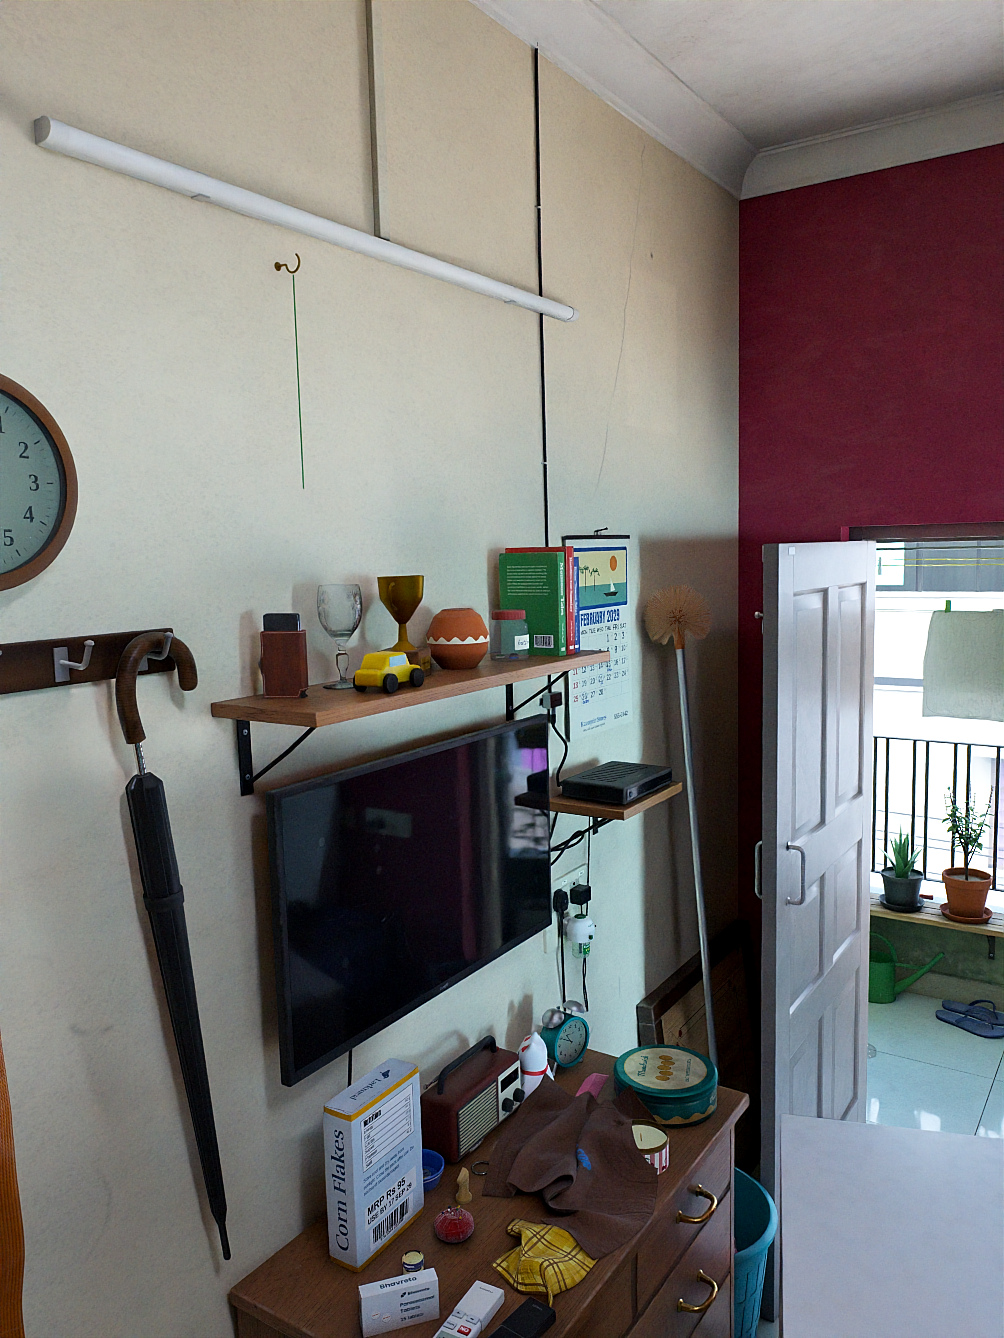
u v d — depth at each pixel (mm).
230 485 1410
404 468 1722
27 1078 1196
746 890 3138
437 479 1799
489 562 1945
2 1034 1168
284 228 1472
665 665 2634
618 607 2372
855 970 2898
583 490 2236
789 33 2145
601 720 2322
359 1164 1469
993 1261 1365
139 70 1261
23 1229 1119
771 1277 2395
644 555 2503
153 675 1318
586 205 2192
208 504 1380
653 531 2540
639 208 2399
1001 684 3437
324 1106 1478
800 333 2859
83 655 1220
